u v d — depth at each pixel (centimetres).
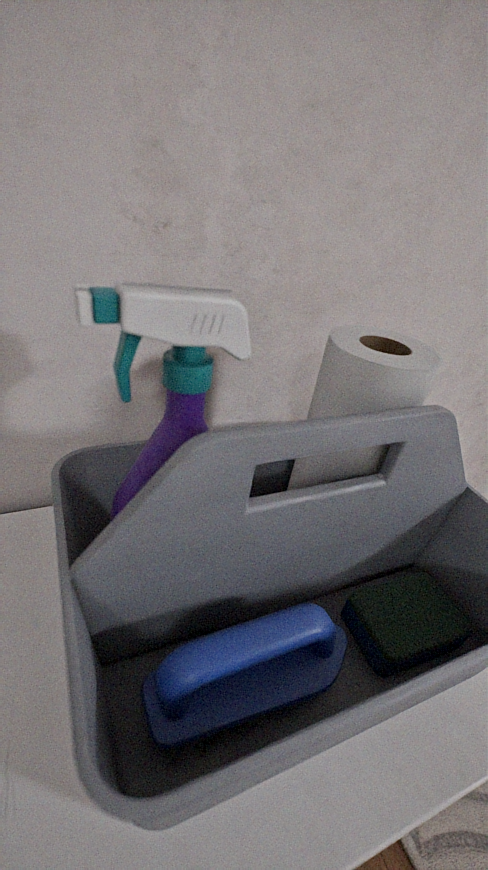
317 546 33.6
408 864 76.9
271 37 30.5
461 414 69.8
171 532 25.5
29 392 38.8
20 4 24.9
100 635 28.9
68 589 24.1
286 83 32.5
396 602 36.3
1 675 30.5
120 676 31.3
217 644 25.7
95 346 38.7
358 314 48.7
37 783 25.8
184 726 25.9
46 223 31.7
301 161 36.3
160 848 24.1
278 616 27.9
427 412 29.1
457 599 39.5
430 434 30.5
